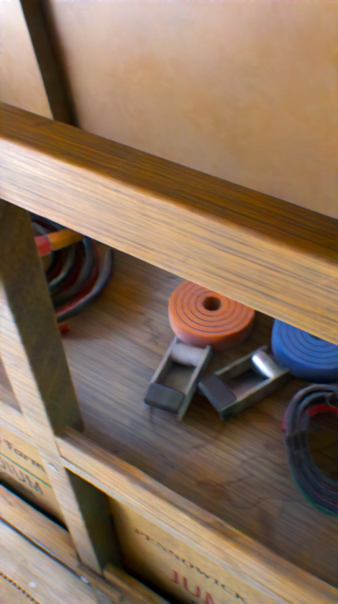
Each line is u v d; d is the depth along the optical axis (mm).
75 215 332
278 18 536
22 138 322
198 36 599
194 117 681
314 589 474
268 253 267
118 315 733
